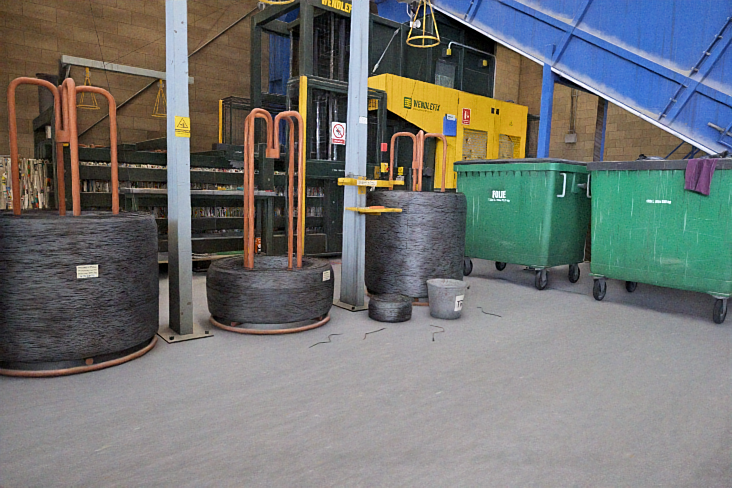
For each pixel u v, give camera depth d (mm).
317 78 5577
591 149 12657
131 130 7780
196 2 8191
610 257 4336
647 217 4066
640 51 5201
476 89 8169
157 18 7836
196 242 5354
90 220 2396
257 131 7060
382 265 4143
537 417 2115
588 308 4207
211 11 8365
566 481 1648
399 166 7147
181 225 3005
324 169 5796
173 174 3004
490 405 2220
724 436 1997
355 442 1859
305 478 1619
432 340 3164
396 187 7292
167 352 2784
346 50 6357
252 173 3242
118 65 7080
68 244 2326
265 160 5704
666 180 3927
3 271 2279
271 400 2201
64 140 2608
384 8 8213
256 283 3107
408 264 4035
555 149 13418
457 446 1853
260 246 5482
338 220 6552
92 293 2406
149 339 3005
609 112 12259
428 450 1818
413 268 4034
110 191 4904
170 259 3133
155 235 2800
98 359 2641
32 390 2227
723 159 3594
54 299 2325
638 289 5154
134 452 1742
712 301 4660
